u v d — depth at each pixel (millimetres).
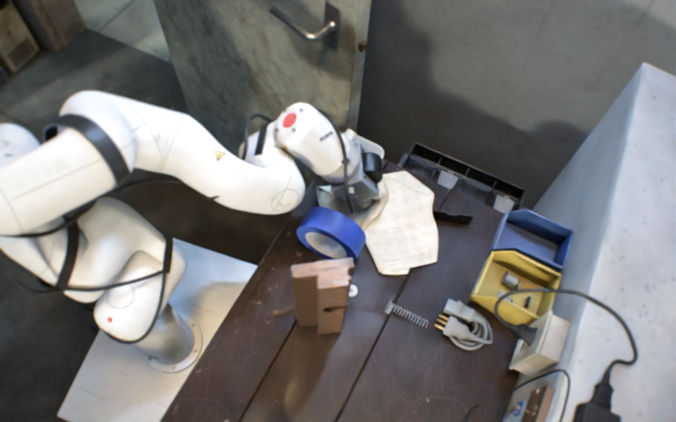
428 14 1133
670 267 744
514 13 1025
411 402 807
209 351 827
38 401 1504
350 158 775
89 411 932
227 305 1055
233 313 860
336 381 816
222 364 818
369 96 1471
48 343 1595
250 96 1431
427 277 913
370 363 834
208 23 1313
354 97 1065
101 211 688
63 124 507
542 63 1093
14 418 1471
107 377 966
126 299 729
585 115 1149
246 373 814
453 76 1254
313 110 710
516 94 1202
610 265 740
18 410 1484
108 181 537
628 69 995
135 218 712
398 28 1210
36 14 2008
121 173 535
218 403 788
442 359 843
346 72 998
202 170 641
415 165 1520
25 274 1703
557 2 956
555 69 1088
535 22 1018
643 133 871
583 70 1054
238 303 869
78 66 2181
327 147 732
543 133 1262
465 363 842
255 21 1125
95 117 517
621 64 994
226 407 786
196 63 1573
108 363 980
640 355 674
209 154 637
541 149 1311
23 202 496
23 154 527
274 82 1260
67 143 497
